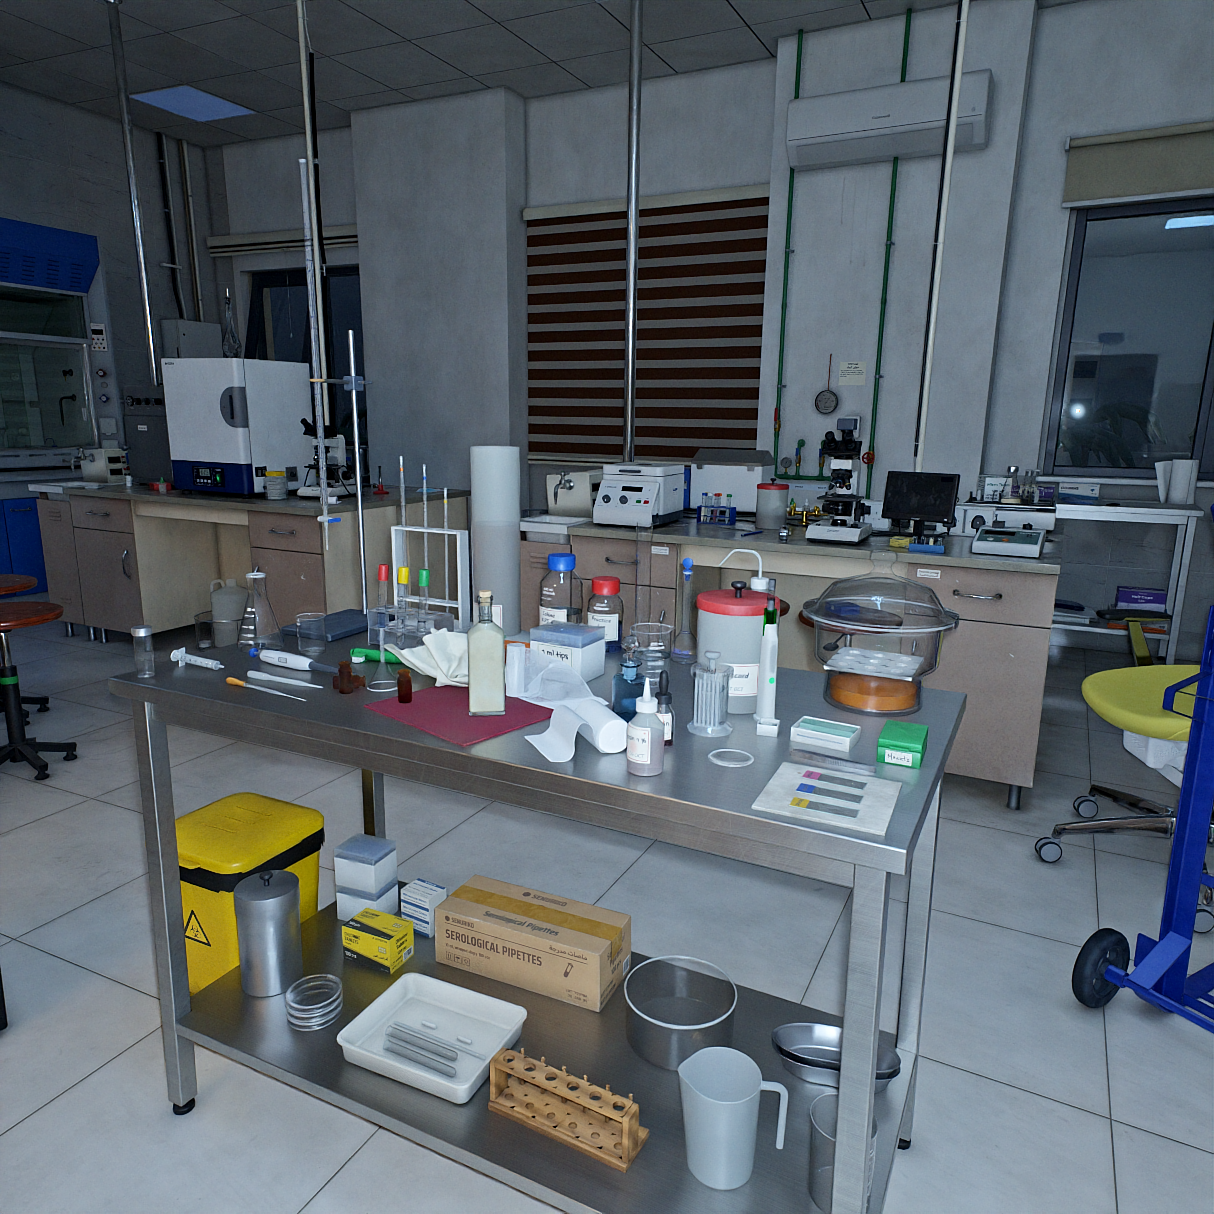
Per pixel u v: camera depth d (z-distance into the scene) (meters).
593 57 5.324
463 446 6.484
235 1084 1.782
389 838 2.774
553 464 6.381
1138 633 2.827
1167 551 4.880
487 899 1.839
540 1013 1.682
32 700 3.851
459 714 1.347
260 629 4.347
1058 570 2.777
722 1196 1.306
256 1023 1.653
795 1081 1.525
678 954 2.205
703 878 2.560
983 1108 1.747
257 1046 1.595
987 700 2.971
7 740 3.556
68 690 4.170
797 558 3.202
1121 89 4.608
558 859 2.656
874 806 1.050
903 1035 1.601
